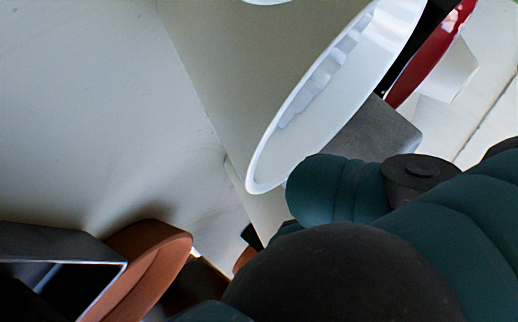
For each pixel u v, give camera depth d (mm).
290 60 202
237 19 217
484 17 808
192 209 471
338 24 201
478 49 890
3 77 208
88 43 233
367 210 105
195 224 503
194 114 357
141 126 313
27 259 236
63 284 330
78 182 298
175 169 389
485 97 1005
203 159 418
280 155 276
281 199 413
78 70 239
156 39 270
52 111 243
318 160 110
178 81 313
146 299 452
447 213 55
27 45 207
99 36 236
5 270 287
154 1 250
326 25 202
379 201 105
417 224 54
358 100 299
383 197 105
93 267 332
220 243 618
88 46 234
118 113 286
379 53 294
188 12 232
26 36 204
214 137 408
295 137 286
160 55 282
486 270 52
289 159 279
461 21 486
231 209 565
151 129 324
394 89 493
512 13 757
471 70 694
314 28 203
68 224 318
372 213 105
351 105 299
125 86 275
